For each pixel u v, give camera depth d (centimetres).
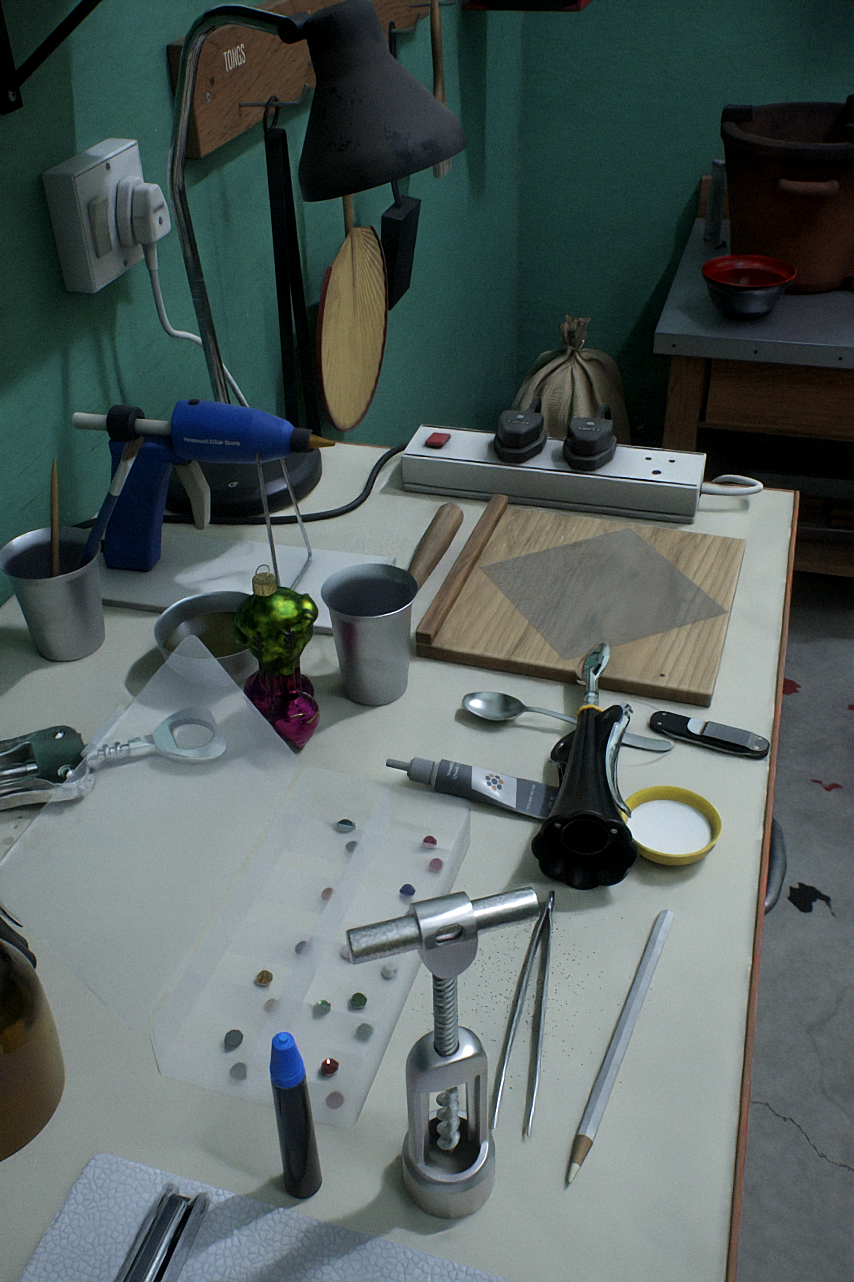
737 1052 57.3
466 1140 54.0
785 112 197.9
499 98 212.8
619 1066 56.4
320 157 79.9
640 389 253.4
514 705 77.7
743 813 70.1
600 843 65.8
